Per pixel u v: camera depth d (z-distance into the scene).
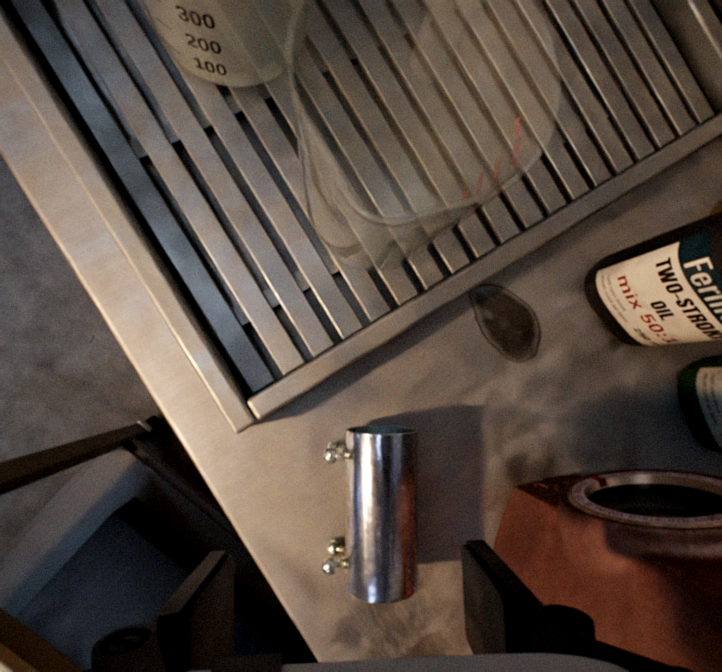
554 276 0.292
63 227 0.244
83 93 0.240
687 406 0.294
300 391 0.230
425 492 0.267
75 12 0.242
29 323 1.049
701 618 0.142
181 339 0.222
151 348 0.247
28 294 1.053
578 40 0.295
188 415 0.248
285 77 0.259
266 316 0.247
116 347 1.077
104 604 0.747
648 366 0.299
